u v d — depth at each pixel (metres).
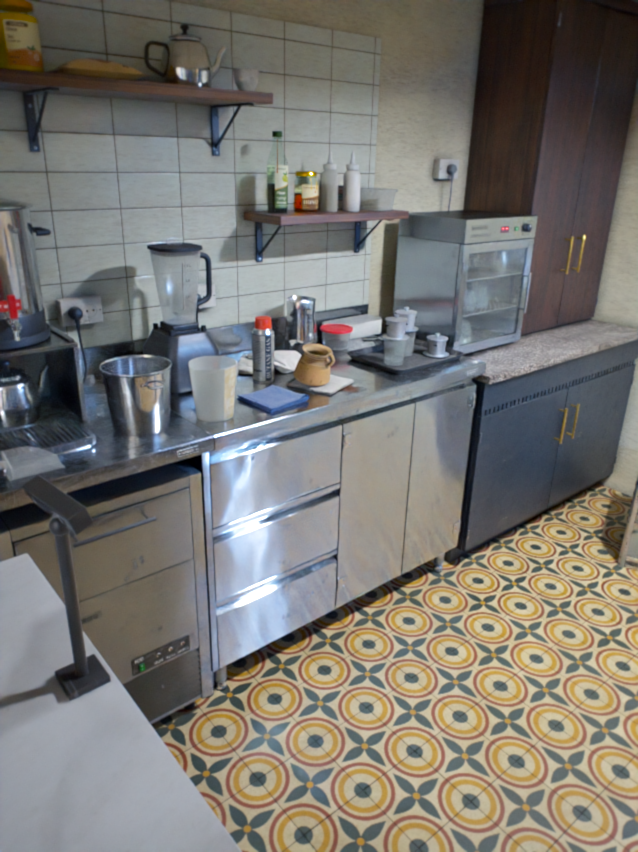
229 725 1.921
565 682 2.107
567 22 2.415
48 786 0.785
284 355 2.174
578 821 1.662
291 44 2.108
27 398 1.658
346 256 2.530
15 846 0.716
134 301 2.038
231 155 2.094
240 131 2.088
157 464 1.555
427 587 2.559
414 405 2.152
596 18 2.515
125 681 1.723
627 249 3.039
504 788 1.746
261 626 2.008
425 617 2.391
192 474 1.657
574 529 2.989
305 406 1.844
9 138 1.686
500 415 2.487
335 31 2.195
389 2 2.307
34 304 1.584
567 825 1.652
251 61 2.039
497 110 2.649
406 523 2.329
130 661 1.713
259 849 1.578
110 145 1.849
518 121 2.589
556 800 1.716
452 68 2.591
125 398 1.575
